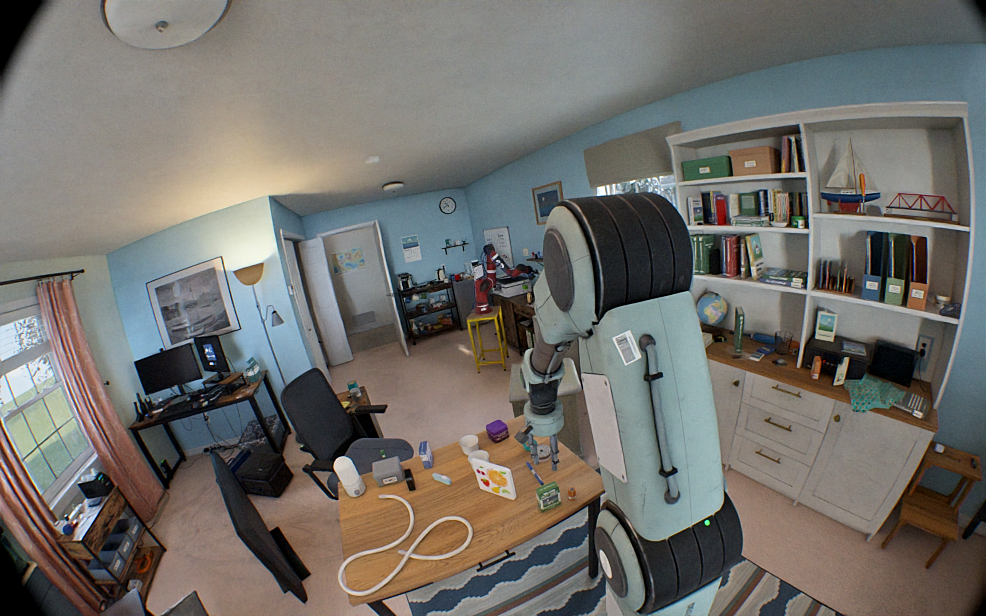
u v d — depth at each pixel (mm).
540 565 1323
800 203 1179
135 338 1872
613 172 2402
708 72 1294
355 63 945
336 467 1021
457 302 5329
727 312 1848
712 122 1555
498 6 776
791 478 1180
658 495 201
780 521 1113
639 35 989
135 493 1218
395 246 5084
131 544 767
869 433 787
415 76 1198
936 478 539
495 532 868
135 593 302
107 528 629
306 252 4116
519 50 1114
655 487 202
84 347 1109
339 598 1119
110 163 626
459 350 4539
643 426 209
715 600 872
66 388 833
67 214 628
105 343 1458
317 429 1571
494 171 4313
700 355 222
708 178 1509
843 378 970
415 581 697
